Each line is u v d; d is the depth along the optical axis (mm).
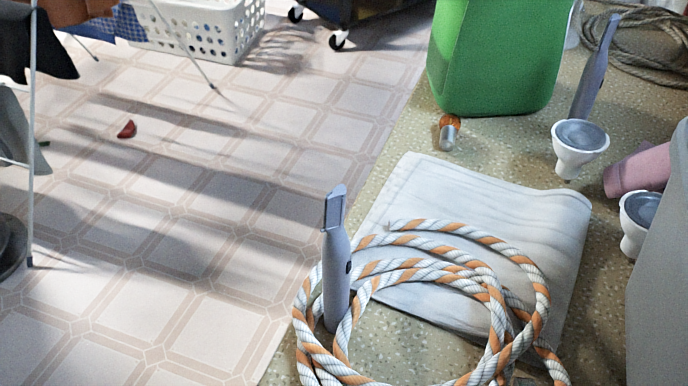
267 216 1722
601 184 538
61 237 1655
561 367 361
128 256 1605
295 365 399
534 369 398
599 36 748
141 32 1894
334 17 2448
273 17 2662
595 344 413
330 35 2540
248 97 2182
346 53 2427
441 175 538
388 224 488
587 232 494
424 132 595
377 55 2417
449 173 540
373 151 1951
